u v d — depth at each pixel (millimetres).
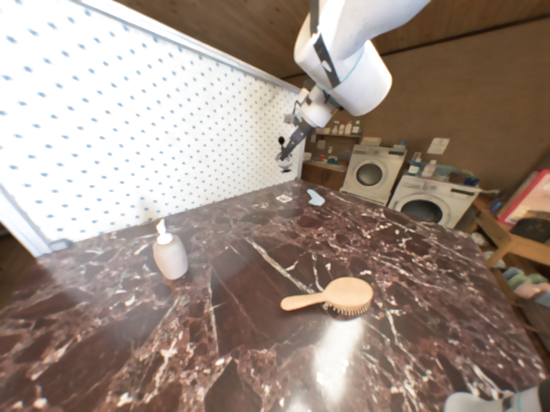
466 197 1376
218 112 687
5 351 257
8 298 1059
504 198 1579
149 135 540
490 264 987
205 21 1588
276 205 848
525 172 1453
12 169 374
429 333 328
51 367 244
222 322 318
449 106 1663
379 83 285
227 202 837
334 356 282
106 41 410
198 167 704
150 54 477
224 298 363
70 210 464
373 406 232
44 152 398
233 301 359
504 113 1444
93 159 463
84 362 252
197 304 347
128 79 461
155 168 585
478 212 1329
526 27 1264
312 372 261
